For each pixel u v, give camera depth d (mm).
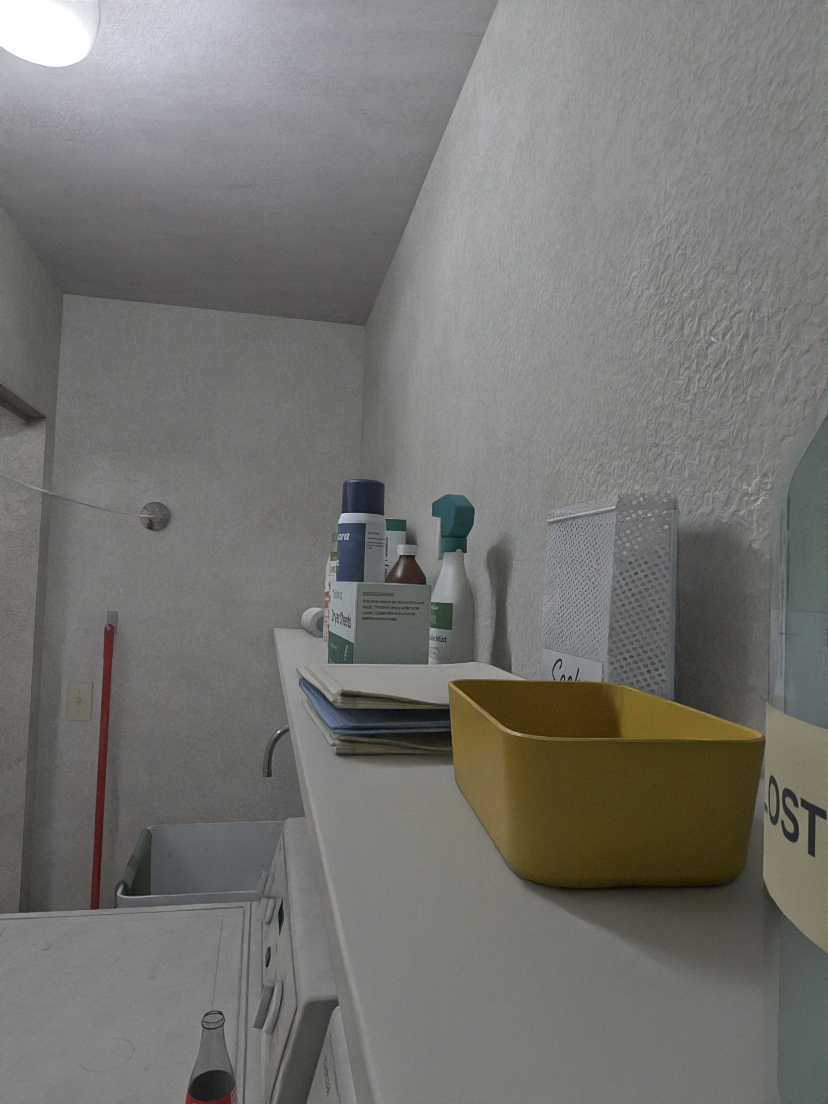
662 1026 174
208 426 2224
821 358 387
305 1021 878
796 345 406
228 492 2230
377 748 437
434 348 1320
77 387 2150
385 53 1125
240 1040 1062
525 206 865
